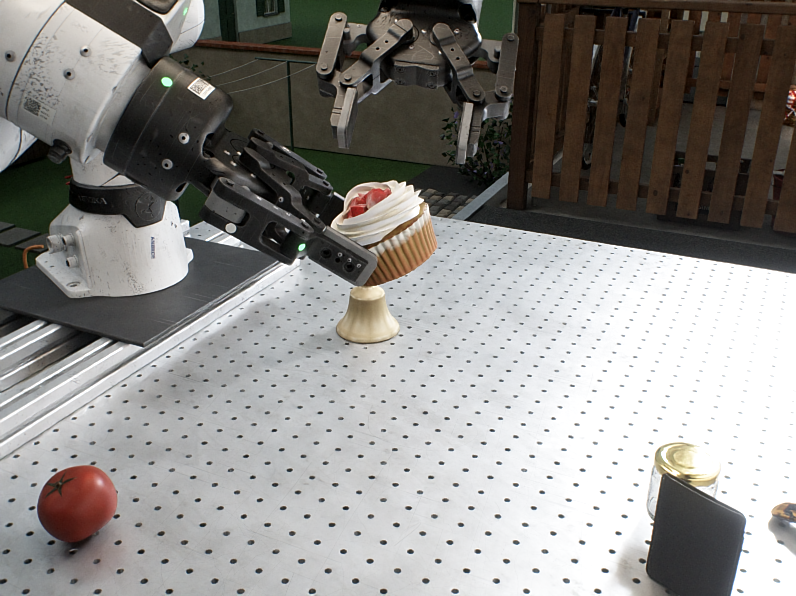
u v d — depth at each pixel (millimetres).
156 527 723
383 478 787
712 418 885
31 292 1058
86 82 446
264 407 899
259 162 486
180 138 464
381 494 765
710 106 3481
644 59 3521
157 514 739
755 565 683
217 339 1042
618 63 3572
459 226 1420
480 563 684
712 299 1154
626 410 896
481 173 14446
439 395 922
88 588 658
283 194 482
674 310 1122
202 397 917
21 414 823
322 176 566
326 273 1233
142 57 475
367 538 711
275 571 675
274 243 472
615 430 861
